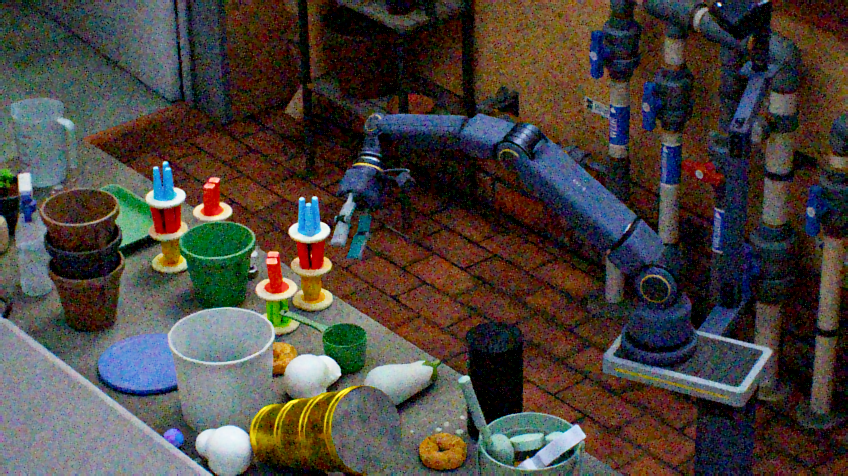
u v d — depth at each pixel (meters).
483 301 5.952
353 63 6.263
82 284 4.246
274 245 6.234
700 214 5.694
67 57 7.348
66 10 7.488
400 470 3.912
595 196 3.792
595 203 3.785
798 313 5.534
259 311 4.385
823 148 5.270
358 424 3.708
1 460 4.156
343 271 6.103
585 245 6.110
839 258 5.205
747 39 5.163
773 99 5.164
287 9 6.865
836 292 5.250
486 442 3.717
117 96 7.082
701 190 5.660
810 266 5.441
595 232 3.780
